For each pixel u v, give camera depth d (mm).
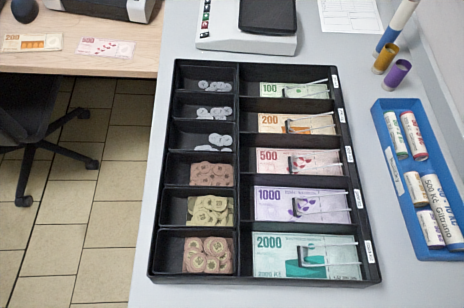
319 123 634
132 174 1555
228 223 516
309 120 637
